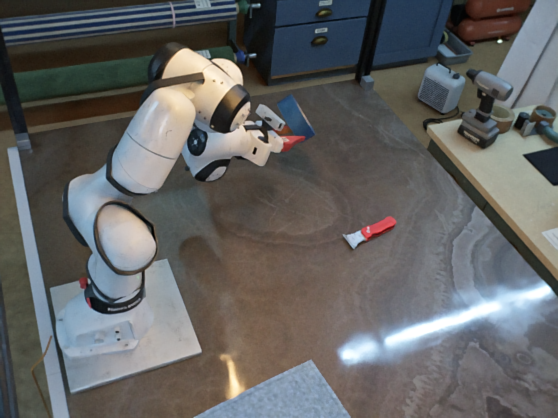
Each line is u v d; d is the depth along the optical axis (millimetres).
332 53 3462
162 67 1141
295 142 1639
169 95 1090
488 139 2012
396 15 3457
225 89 1141
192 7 2815
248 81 3536
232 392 1347
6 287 2369
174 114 1085
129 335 1379
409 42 3640
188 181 1819
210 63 1165
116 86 2925
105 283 1252
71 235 1629
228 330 1461
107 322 1331
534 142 2086
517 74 2732
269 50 3329
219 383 1360
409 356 1454
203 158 1471
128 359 1365
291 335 1466
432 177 1933
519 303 1599
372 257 1668
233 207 1758
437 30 3648
